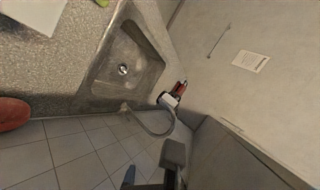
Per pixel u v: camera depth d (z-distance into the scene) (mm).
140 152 417
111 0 277
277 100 947
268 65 1007
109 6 282
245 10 1160
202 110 1251
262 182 159
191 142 866
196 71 1345
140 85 827
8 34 189
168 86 1015
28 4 91
